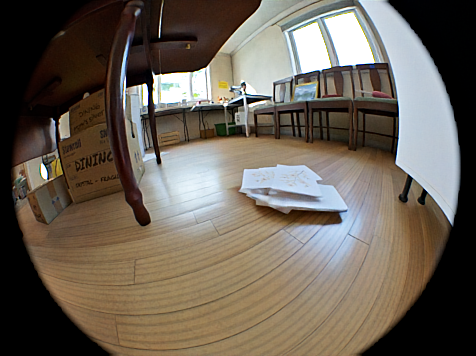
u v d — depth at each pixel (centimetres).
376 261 8.3
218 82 295.7
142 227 23.9
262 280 13.2
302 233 20.4
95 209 27.7
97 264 10.2
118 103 16.4
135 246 18.0
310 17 76.2
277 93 202.6
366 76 68.9
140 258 15.6
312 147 96.9
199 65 78.4
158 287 11.2
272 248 18.6
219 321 7.6
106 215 25.9
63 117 83.2
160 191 42.6
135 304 7.0
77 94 35.0
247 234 22.6
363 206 21.8
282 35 137.7
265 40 172.2
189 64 73.4
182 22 28.9
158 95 244.7
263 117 253.8
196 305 9.6
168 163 84.0
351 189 30.4
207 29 38.1
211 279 13.8
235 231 23.7
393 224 11.9
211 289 12.2
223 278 14.0
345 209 21.3
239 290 12.1
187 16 25.8
